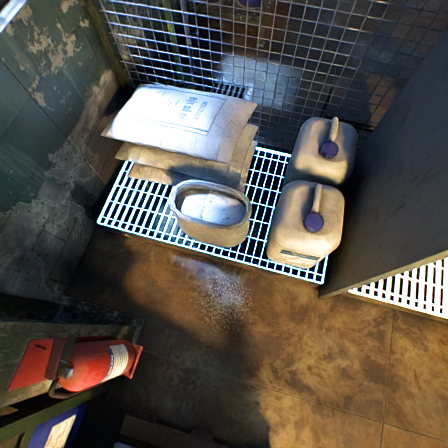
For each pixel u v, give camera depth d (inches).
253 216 66.72
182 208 50.61
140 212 62.14
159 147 49.87
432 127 32.13
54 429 39.46
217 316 60.33
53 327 31.14
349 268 47.03
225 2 82.71
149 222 66.47
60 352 27.37
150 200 68.38
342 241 54.59
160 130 48.75
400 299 56.21
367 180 49.49
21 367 27.39
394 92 59.53
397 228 34.34
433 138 31.33
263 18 79.29
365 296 56.86
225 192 50.80
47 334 30.40
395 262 32.70
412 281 57.17
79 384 30.65
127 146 56.23
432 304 54.87
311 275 61.92
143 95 53.07
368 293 56.65
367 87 60.03
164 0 60.07
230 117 49.01
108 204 63.82
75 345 32.72
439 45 35.27
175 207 47.89
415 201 31.79
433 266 57.50
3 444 29.09
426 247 27.53
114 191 64.91
